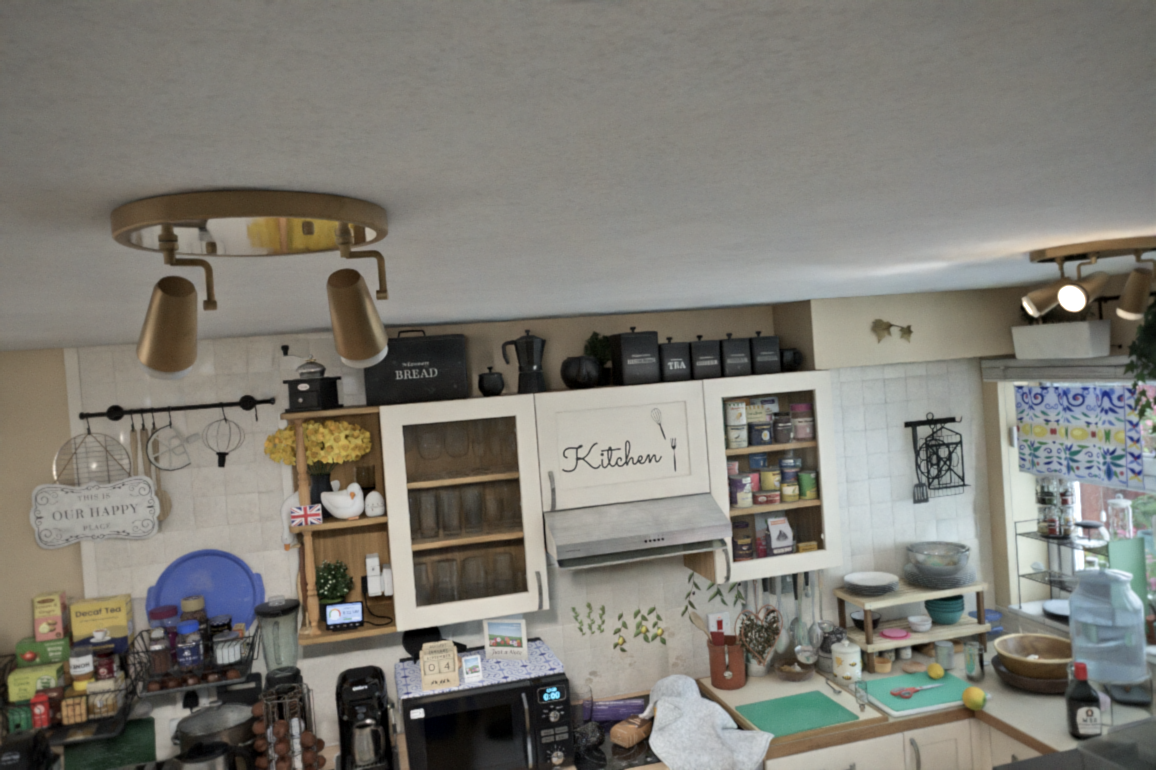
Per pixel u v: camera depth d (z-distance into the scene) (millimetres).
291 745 2476
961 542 3602
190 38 398
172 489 2829
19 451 2723
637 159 708
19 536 2724
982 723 2896
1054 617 3362
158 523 2819
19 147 549
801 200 967
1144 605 3091
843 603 3418
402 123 558
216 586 2852
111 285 1275
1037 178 936
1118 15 456
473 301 2078
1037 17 450
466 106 531
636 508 2872
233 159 616
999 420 3542
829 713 2867
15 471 2720
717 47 460
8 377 2714
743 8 410
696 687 3105
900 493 3527
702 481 2970
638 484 2911
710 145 678
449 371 2802
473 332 3087
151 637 2624
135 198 717
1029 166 863
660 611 3263
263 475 2901
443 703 2545
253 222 749
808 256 1590
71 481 2760
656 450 2932
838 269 1922
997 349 3298
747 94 549
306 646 2938
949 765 2883
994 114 645
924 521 3557
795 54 480
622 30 426
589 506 2882
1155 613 3014
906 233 1346
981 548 3627
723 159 731
